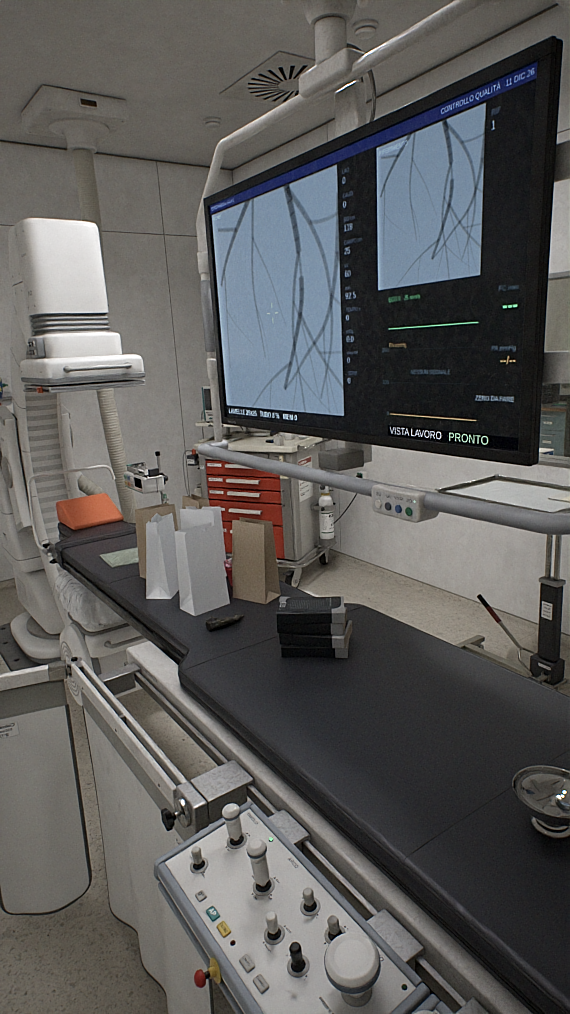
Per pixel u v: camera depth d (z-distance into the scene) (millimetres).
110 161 4683
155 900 1588
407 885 966
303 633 1590
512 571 3670
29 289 2582
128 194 4793
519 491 2918
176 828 1345
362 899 1005
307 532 4498
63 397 4781
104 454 5031
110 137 4321
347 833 1080
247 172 5052
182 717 1517
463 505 1427
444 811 1065
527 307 1294
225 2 2731
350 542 4852
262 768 1286
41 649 3542
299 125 4274
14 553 3680
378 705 1377
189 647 1703
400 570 4448
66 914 1981
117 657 2828
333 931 926
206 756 2681
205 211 2231
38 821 1904
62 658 2980
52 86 3472
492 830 1021
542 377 1328
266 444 4308
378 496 1620
